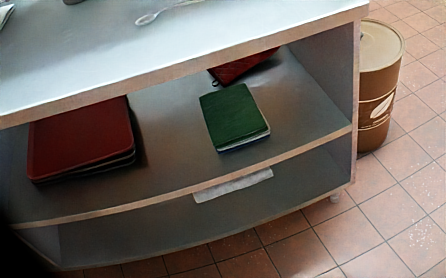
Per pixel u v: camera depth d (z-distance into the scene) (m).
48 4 0.834
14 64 0.570
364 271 0.955
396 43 1.318
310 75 1.175
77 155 0.759
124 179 0.766
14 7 0.820
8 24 0.732
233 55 0.662
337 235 1.098
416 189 1.259
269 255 1.019
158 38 0.673
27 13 0.789
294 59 1.254
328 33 0.953
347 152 1.079
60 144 0.781
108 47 0.643
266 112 1.027
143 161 0.832
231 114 0.955
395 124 1.588
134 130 0.933
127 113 0.927
